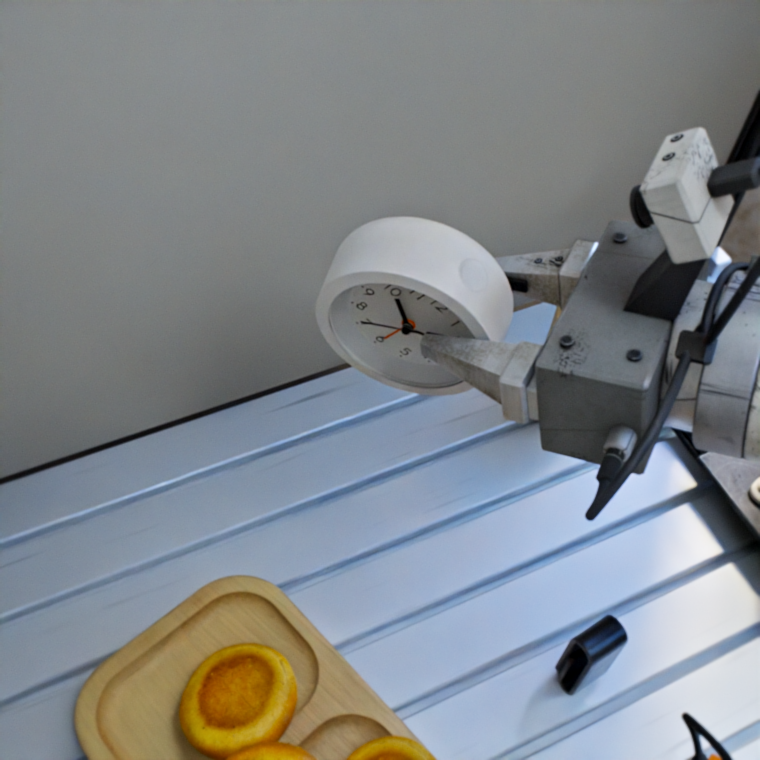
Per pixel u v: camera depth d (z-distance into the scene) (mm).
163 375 711
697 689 662
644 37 672
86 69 496
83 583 672
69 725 613
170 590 674
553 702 648
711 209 355
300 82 565
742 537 738
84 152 534
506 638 673
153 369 701
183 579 680
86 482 720
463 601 689
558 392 393
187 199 594
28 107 498
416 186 681
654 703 654
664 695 658
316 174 627
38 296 598
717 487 738
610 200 805
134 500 723
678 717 649
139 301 642
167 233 607
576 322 400
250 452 748
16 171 523
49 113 506
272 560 694
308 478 738
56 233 567
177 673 631
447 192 701
